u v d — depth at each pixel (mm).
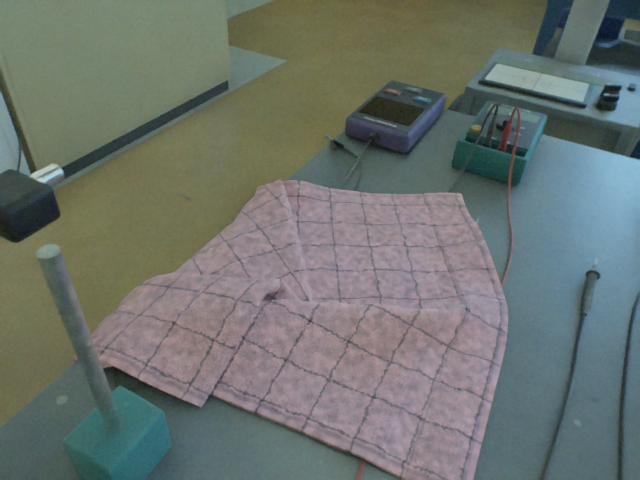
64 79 1872
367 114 881
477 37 3697
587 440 467
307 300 558
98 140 2108
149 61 2202
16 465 425
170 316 512
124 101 2157
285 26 3680
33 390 1301
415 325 530
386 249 653
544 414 486
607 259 670
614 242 699
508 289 617
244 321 499
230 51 3233
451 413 476
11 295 1548
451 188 764
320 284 599
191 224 1857
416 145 885
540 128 850
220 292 528
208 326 498
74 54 1872
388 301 583
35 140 1854
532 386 510
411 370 509
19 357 1377
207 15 2421
